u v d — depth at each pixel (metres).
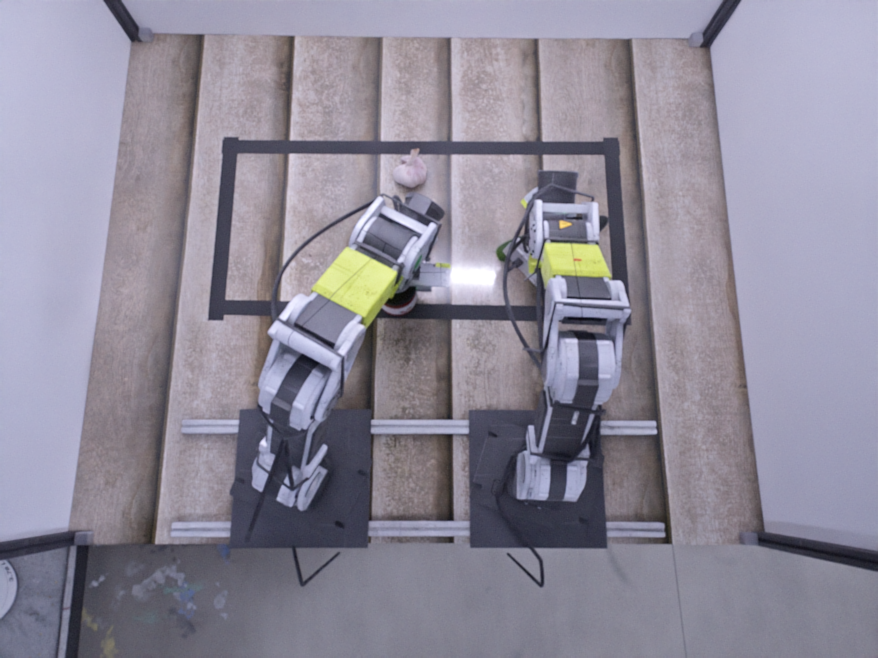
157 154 1.119
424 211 0.815
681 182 1.118
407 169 1.075
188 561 1.698
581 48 1.179
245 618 1.667
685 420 1.021
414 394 1.026
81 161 1.004
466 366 1.038
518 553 1.711
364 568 1.698
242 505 0.958
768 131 0.978
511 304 1.063
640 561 1.710
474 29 1.160
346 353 0.649
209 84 1.153
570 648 1.659
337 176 1.114
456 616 1.673
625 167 1.124
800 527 0.891
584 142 1.134
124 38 1.146
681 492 0.995
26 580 1.553
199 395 1.022
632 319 1.059
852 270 0.784
